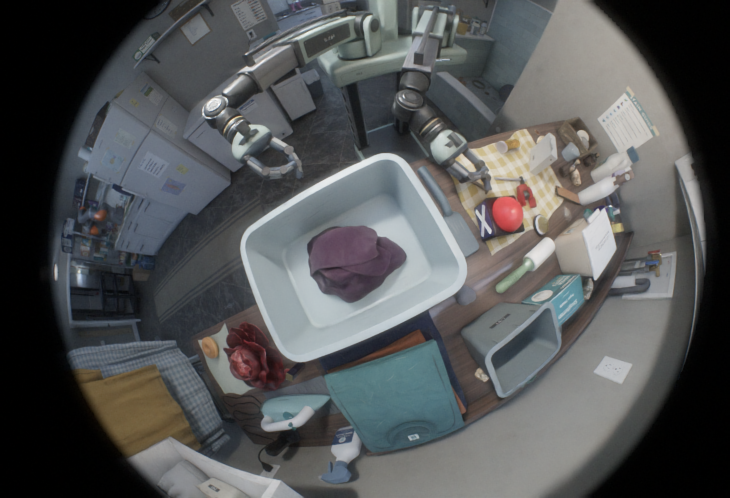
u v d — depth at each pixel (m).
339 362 0.370
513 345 0.322
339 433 0.410
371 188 0.405
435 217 0.305
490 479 0.123
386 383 0.289
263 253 0.376
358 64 0.430
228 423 0.602
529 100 0.620
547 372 0.333
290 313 0.366
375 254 0.361
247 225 1.559
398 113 0.332
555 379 0.284
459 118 1.442
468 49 0.953
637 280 0.193
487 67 1.161
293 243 0.447
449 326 0.399
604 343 0.219
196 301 1.503
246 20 0.457
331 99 1.728
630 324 0.156
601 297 0.304
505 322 0.287
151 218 1.153
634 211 0.273
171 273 1.589
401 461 0.292
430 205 0.309
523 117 0.746
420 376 0.288
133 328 1.446
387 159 0.327
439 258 0.359
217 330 0.519
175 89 0.595
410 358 0.295
